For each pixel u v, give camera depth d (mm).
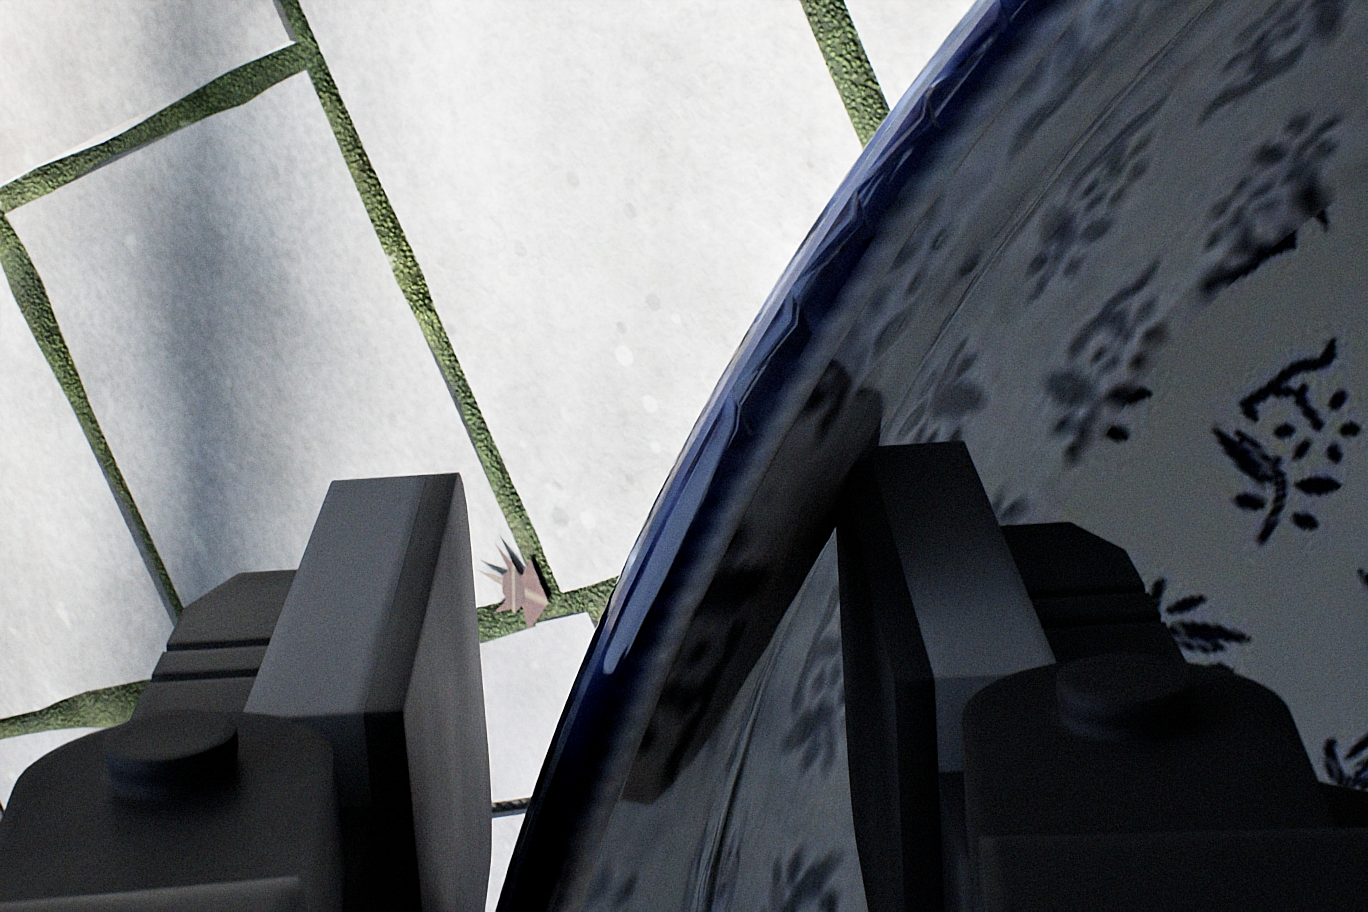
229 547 1494
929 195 112
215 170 1383
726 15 1136
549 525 1323
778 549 126
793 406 113
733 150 1161
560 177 1232
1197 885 75
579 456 1292
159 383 1479
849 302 113
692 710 125
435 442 1353
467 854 132
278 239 1372
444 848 121
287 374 1407
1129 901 74
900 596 117
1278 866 76
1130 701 97
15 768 1724
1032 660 109
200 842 95
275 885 79
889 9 1082
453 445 1346
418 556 127
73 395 1530
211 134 1375
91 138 1436
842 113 1117
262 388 1424
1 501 1620
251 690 112
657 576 114
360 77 1290
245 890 79
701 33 1148
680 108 1171
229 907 78
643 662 115
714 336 1208
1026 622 113
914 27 1078
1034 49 112
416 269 1313
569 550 1321
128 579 1566
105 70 1407
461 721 134
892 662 110
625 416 1262
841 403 123
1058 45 119
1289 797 92
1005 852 78
